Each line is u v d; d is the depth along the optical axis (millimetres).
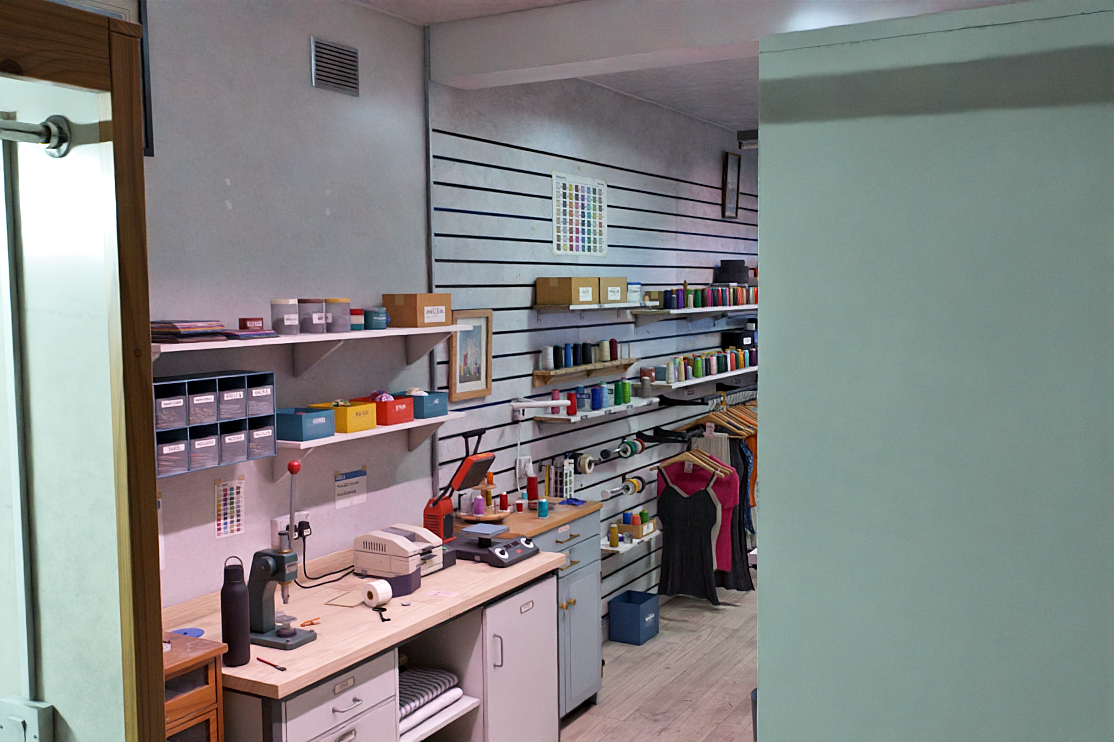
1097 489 1015
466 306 4424
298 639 2962
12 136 1353
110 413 1407
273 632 3025
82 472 1442
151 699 1432
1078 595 1029
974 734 1085
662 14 3688
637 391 5866
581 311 5289
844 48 1098
